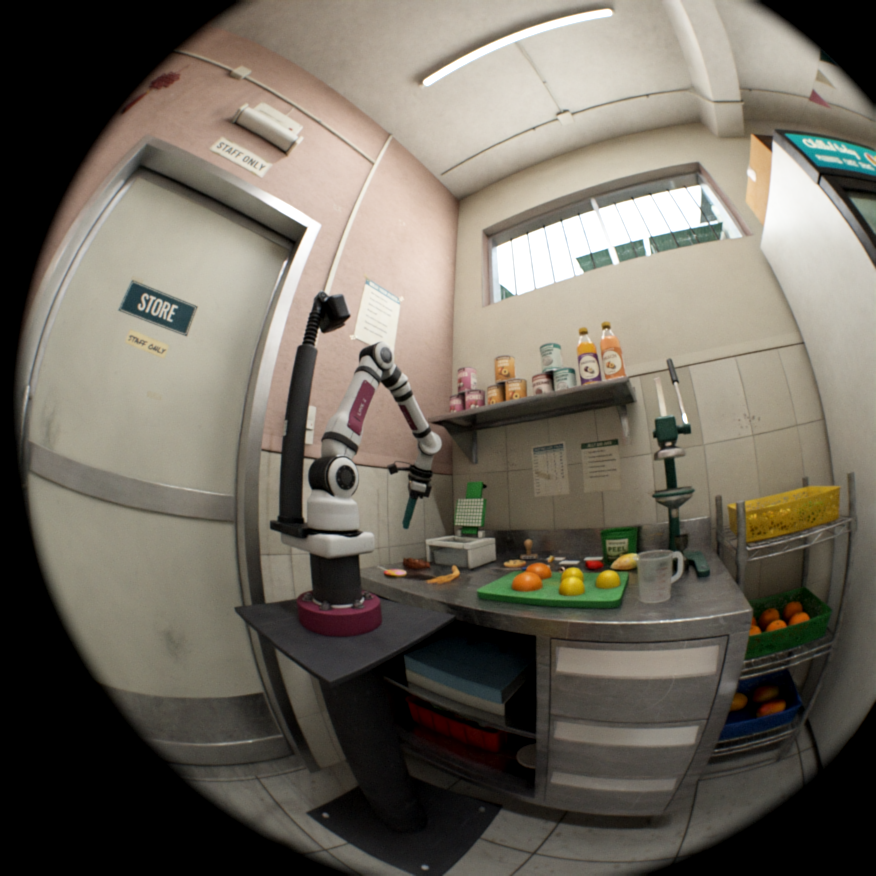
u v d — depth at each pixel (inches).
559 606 21.05
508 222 67.17
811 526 17.08
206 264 24.16
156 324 18.43
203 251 23.37
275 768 10.29
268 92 20.98
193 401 23.35
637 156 50.18
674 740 10.43
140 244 13.73
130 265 13.12
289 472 20.04
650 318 43.82
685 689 12.07
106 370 11.99
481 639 32.05
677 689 12.38
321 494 18.85
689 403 38.44
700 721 10.12
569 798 10.97
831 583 18.24
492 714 21.01
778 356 31.63
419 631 17.73
